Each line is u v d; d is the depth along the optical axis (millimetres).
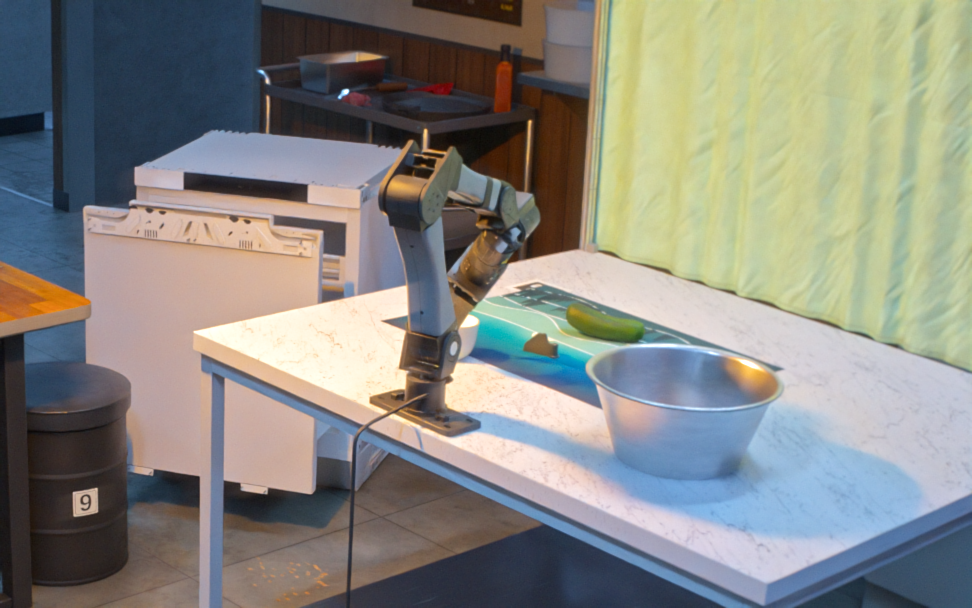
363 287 4553
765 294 3516
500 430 2833
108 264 4389
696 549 2427
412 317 2818
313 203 4462
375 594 3700
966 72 3015
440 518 4623
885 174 3214
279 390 3120
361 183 4472
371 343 3223
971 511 2659
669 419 2588
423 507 4687
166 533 4521
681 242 3634
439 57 5553
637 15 3594
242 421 4404
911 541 2564
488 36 5365
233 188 4526
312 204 4473
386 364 3118
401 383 3029
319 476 4780
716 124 3510
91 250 4392
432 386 2840
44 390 4155
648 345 2821
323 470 4755
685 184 3592
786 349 3236
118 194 7591
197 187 4561
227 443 4441
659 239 3706
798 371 3123
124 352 4458
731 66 3432
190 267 4310
